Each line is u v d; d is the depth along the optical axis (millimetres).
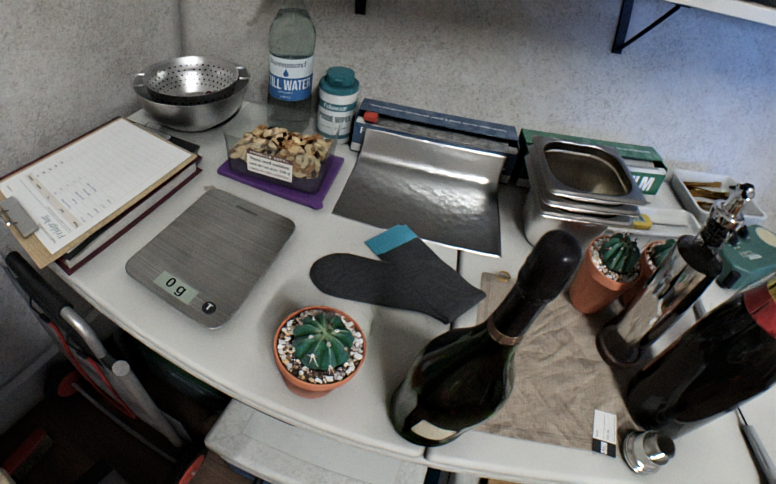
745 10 225
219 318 349
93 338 333
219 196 564
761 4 247
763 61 304
